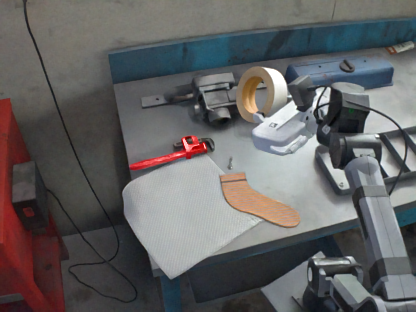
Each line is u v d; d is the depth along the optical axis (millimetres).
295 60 1494
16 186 1102
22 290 1094
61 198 1768
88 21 1231
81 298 1762
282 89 836
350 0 1430
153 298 1777
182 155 1148
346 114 678
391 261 514
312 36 1457
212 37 1361
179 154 1146
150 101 1304
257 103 1330
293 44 1462
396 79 1446
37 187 1125
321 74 1332
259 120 830
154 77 1407
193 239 999
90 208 1869
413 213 1194
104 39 1292
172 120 1269
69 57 1301
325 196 1092
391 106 1344
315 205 1072
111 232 1992
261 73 849
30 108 1395
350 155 640
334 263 762
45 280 1588
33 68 1289
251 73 873
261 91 1370
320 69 1351
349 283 674
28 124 1441
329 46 1512
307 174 1141
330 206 1071
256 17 1387
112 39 1301
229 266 1665
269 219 1037
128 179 1800
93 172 1710
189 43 1346
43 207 1154
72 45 1274
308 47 1490
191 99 1329
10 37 1187
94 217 1924
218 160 1167
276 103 831
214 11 1329
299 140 745
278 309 857
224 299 1550
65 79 1356
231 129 1249
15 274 1029
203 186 1106
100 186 1782
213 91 1230
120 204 1907
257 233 1014
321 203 1077
